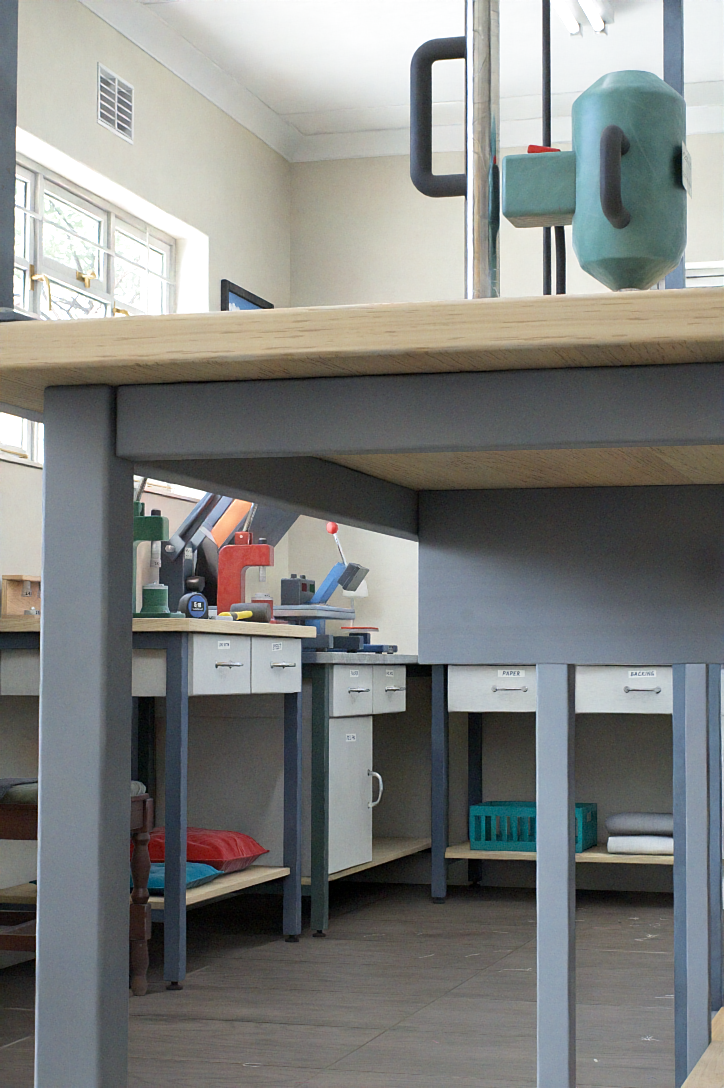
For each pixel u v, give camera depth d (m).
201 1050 3.933
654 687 6.249
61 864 0.881
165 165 6.153
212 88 6.495
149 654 4.777
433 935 5.645
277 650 5.335
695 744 2.964
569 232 7.012
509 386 0.844
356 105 6.846
